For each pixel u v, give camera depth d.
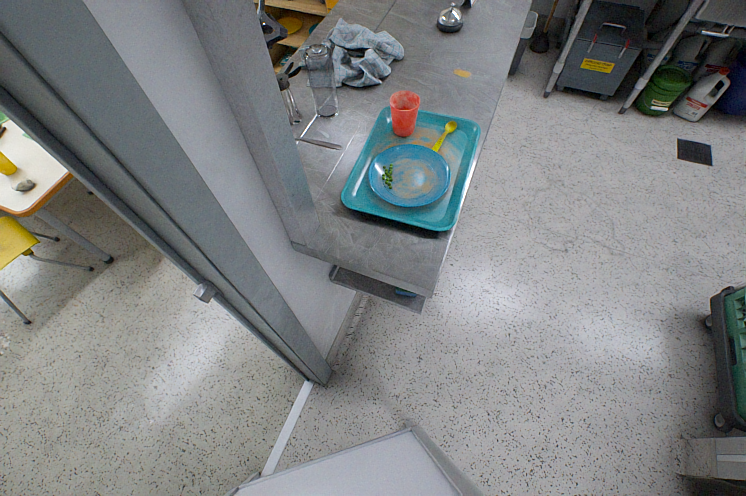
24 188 1.393
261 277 0.674
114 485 1.328
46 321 1.662
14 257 1.505
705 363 1.480
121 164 0.356
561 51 2.207
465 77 1.025
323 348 1.303
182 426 1.421
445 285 1.692
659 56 1.910
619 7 2.203
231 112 0.480
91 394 1.493
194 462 1.357
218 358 1.552
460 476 0.641
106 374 1.532
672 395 1.423
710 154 2.050
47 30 0.259
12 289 1.751
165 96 0.379
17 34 0.245
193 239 0.476
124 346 1.591
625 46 1.989
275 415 1.431
